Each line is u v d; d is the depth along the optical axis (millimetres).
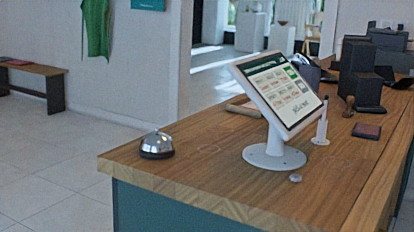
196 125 1194
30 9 4189
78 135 3589
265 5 8568
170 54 3426
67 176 2850
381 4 2560
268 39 8682
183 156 982
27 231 2203
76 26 3911
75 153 3226
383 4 2554
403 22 2512
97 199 2583
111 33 3713
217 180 874
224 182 867
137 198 945
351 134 1178
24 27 4301
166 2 3348
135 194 946
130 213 969
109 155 963
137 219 962
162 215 919
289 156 989
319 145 1096
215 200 817
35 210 2409
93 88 3987
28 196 2556
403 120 1349
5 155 3106
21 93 4563
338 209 782
